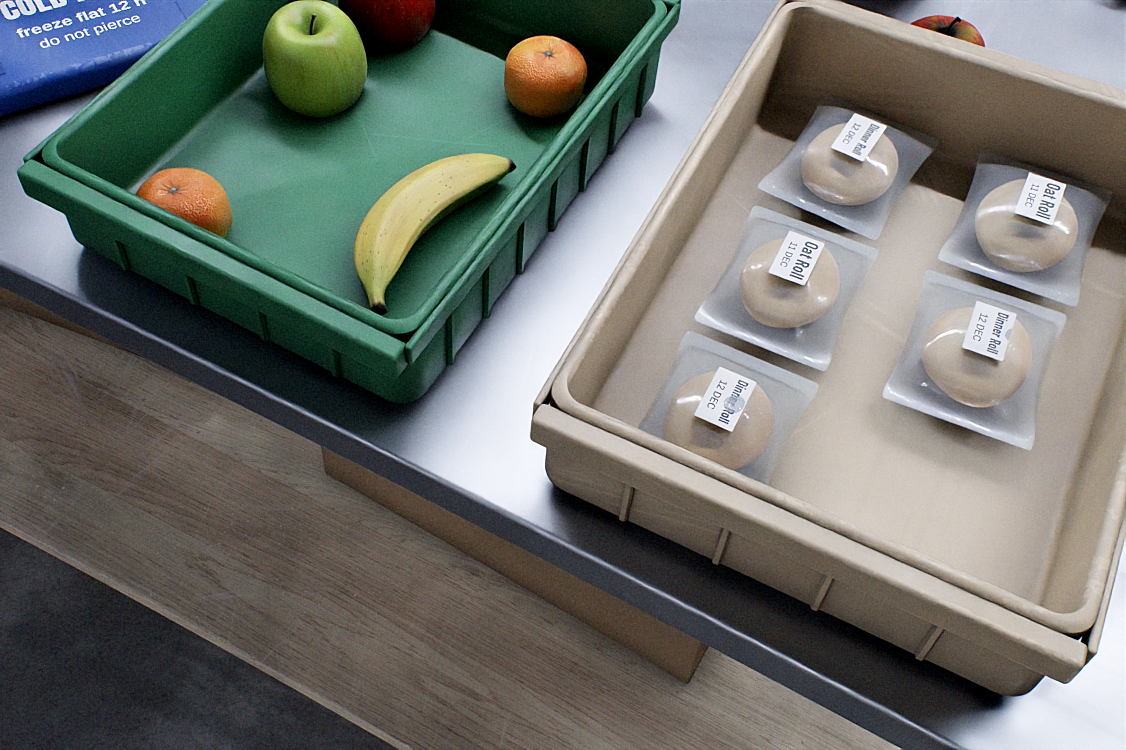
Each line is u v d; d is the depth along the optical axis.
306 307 0.763
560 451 0.720
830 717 1.419
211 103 0.957
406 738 1.385
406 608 1.472
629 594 0.777
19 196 0.921
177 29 0.903
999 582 0.758
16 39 0.979
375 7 0.969
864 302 0.879
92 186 0.812
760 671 0.763
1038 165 0.935
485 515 0.799
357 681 1.419
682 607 0.756
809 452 0.805
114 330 0.873
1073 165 0.922
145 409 1.618
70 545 1.504
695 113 1.002
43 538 1.509
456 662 1.436
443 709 1.404
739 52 1.046
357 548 1.514
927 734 0.718
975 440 0.816
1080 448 0.814
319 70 0.920
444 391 0.836
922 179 0.950
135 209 0.804
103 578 1.490
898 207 0.932
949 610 0.656
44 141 0.834
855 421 0.820
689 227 0.892
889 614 0.711
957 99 0.924
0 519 1.522
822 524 0.678
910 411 0.827
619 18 0.966
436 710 1.403
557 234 0.922
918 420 0.823
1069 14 1.084
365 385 0.816
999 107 0.914
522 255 0.862
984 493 0.793
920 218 0.927
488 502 0.789
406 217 0.864
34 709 1.580
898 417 0.823
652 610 0.777
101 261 0.889
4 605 1.657
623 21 0.966
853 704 0.735
